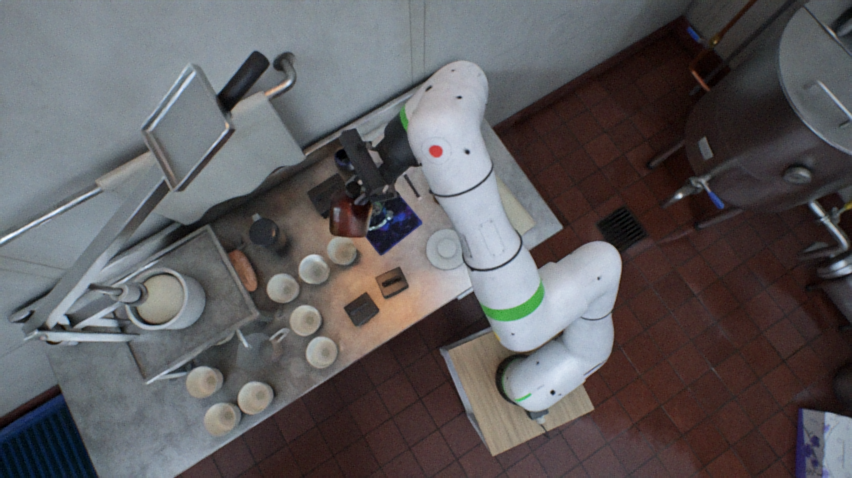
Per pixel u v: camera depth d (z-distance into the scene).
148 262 1.232
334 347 1.350
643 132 2.409
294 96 1.195
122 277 1.223
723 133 1.742
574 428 2.081
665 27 2.416
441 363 2.145
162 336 1.201
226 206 1.415
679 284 2.229
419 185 1.477
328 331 1.373
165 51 0.861
